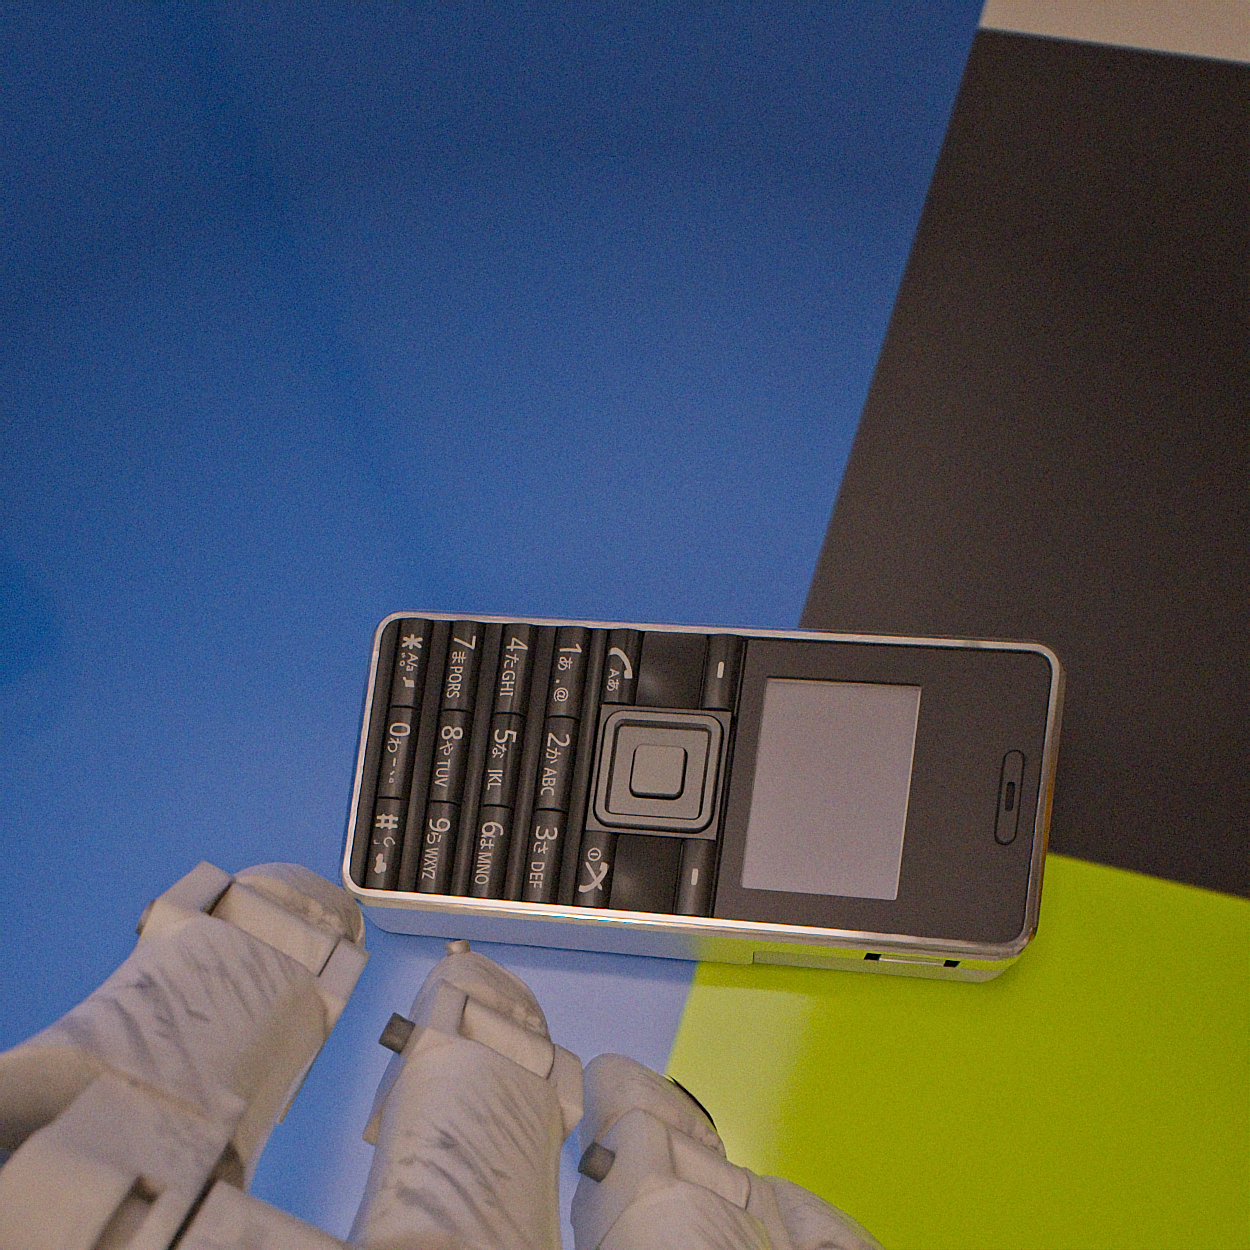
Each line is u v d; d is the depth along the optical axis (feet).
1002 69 0.730
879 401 0.728
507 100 0.775
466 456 0.763
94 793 0.785
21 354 0.813
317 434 0.779
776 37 0.752
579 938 0.703
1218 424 0.699
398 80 0.787
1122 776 0.694
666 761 0.663
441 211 0.776
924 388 0.725
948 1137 0.695
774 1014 0.714
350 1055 0.749
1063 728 0.700
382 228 0.782
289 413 0.783
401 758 0.687
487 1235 0.197
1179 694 0.692
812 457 0.732
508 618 0.685
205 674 0.779
